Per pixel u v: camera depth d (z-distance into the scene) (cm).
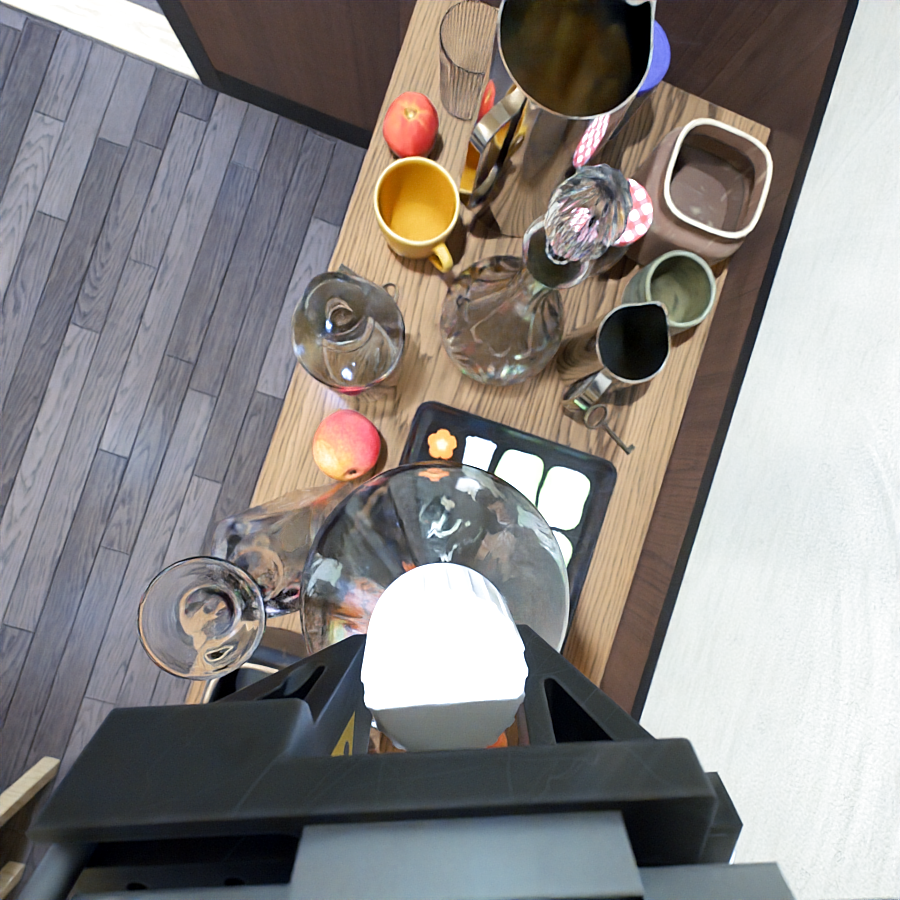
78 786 6.2
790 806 32.1
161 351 132.6
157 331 132.4
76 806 6.0
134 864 6.3
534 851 5.4
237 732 6.8
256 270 135.2
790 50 62.3
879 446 33.9
